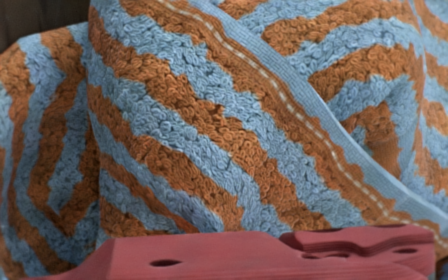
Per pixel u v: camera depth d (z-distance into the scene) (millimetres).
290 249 191
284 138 271
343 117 275
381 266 181
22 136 299
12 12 349
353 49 274
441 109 331
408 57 276
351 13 277
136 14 272
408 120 289
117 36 274
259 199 276
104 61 277
